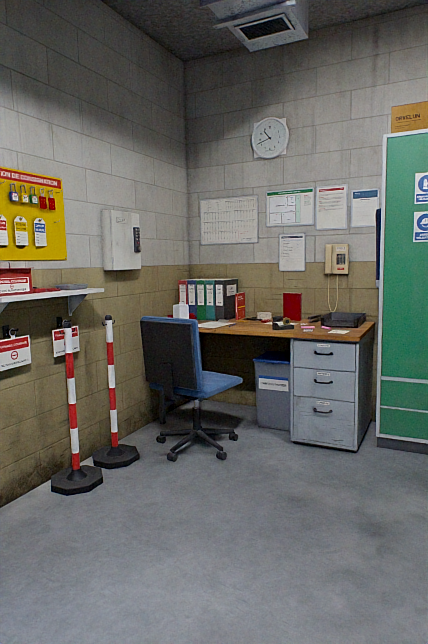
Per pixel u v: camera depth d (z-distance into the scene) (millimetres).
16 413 2391
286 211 3527
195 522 2161
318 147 3368
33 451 2502
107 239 2918
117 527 2133
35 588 1743
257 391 3334
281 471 2663
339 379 2845
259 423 3366
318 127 3350
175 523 2156
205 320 3616
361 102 3202
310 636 1494
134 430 3334
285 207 3527
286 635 1500
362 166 3251
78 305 2770
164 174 3561
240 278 3772
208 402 3991
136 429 3356
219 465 2758
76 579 1788
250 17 2488
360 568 1817
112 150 2998
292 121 3427
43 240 2474
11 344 2289
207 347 3991
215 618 1578
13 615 1611
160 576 1795
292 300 3490
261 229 3640
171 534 2070
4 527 2153
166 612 1610
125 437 3231
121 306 3144
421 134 2622
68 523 2175
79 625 1560
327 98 3298
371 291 3331
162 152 3525
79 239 2757
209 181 3786
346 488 2450
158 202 3501
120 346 3150
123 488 2501
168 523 2157
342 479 2551
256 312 3747
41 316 2517
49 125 2516
